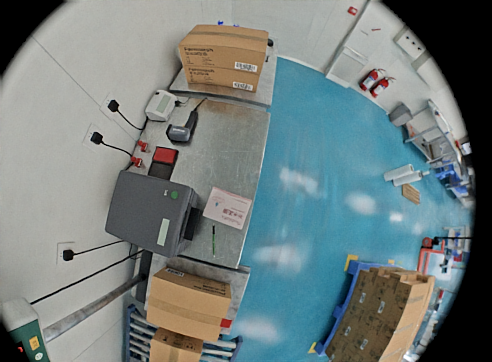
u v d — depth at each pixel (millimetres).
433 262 1184
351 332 845
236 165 655
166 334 622
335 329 1046
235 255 607
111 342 602
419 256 1207
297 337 1185
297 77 1611
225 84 700
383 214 1354
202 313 543
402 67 757
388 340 449
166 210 452
